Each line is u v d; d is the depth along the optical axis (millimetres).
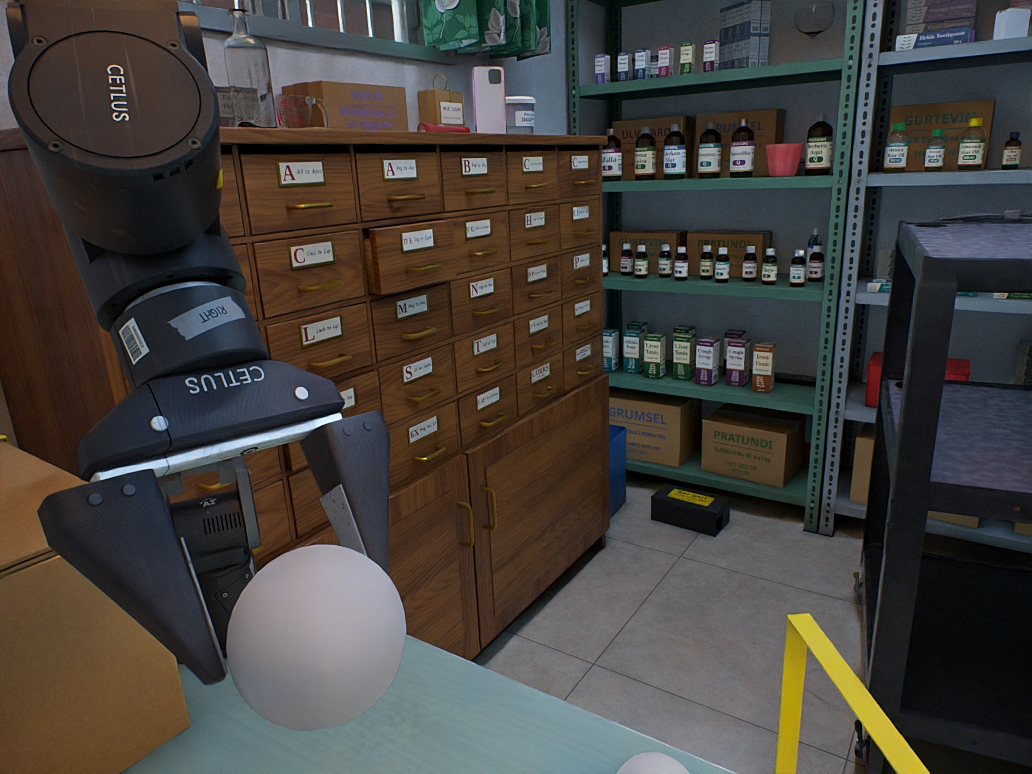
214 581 671
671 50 2313
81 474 251
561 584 2171
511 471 1780
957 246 1269
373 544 299
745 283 2376
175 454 266
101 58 227
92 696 532
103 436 246
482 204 1578
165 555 244
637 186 2419
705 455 2609
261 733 593
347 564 252
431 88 1913
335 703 229
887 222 2334
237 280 301
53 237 928
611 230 2859
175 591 243
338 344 1277
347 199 1252
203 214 263
